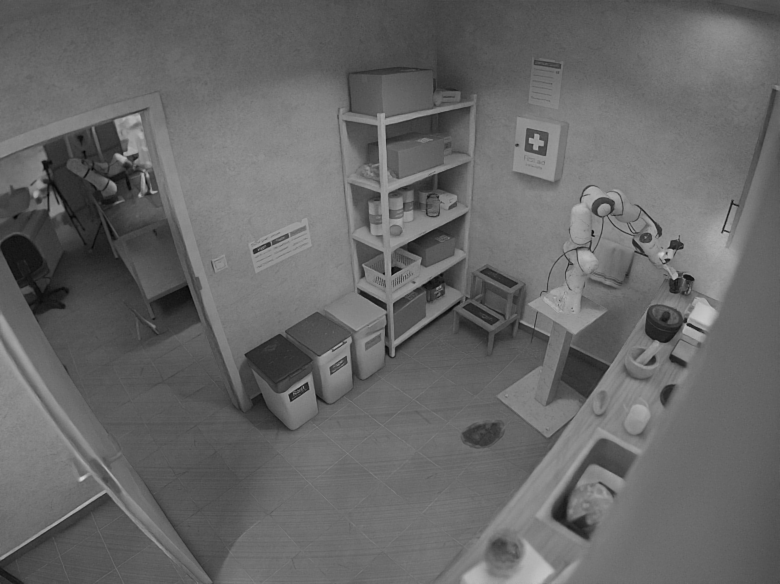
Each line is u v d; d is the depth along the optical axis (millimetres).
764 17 1402
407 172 2614
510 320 3213
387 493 2323
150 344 3389
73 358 3228
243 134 2062
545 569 1036
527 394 2883
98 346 3363
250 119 2053
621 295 2700
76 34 1275
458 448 2565
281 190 2384
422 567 1962
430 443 2603
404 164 2566
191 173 1940
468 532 2112
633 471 654
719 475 108
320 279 2898
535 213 2901
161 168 1833
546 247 2964
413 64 2702
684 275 2268
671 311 1968
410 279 3117
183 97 1746
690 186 2078
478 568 1055
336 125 2474
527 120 2479
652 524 176
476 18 2475
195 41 1663
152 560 1913
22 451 1691
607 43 2023
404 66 2654
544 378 2697
